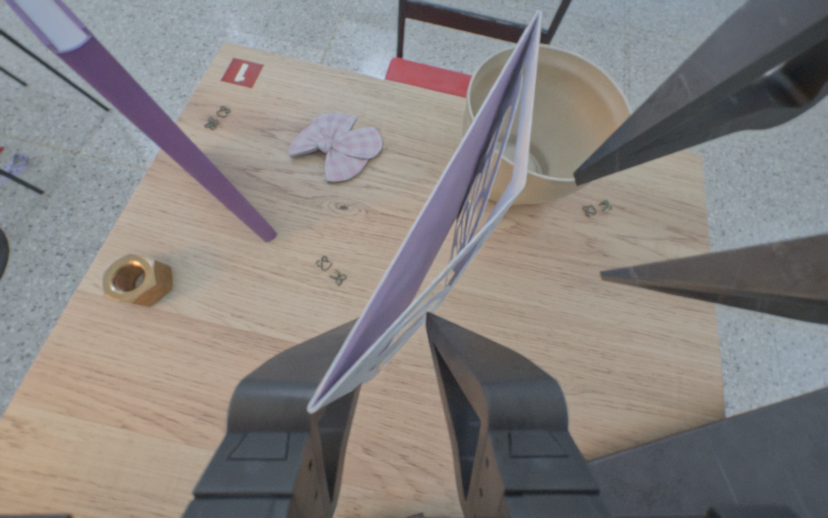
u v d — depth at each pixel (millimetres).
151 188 337
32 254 1028
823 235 67
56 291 997
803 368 1085
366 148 360
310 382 70
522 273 335
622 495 244
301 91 391
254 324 300
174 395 277
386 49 1418
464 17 666
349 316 309
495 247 343
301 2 1474
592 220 362
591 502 55
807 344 1114
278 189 347
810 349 1109
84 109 1213
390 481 268
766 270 74
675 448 257
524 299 326
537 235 351
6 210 1068
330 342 97
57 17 129
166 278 299
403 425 282
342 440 94
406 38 1448
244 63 398
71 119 1195
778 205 1295
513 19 1537
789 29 76
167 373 282
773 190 1318
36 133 1167
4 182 1099
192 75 1299
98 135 1182
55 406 268
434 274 328
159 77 1284
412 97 400
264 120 374
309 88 394
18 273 1006
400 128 384
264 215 336
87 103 1222
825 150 1408
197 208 333
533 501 55
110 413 269
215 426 272
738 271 78
